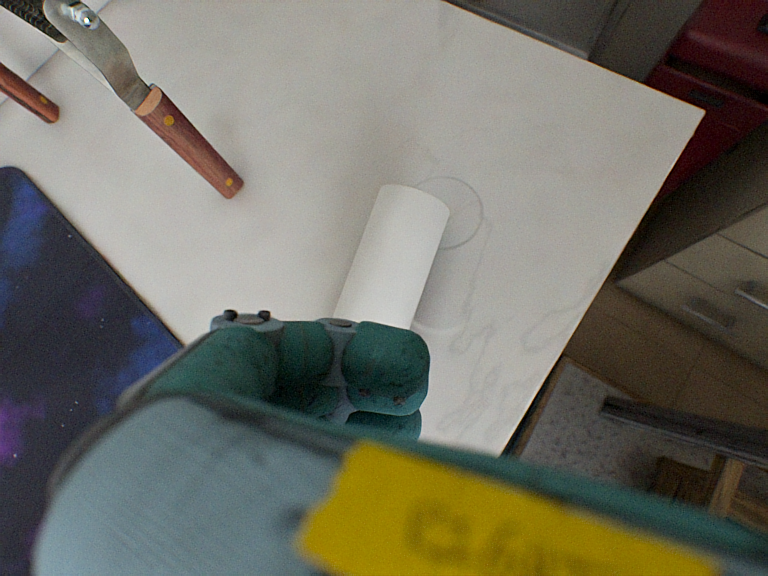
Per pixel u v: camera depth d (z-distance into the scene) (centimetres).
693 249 81.5
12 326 29.4
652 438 86.3
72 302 29.4
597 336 110.1
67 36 15.0
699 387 103.6
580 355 109.1
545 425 89.4
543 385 95.6
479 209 28.5
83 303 29.3
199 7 37.8
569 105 30.2
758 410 100.6
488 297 26.5
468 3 86.5
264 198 30.7
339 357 7.6
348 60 33.9
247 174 31.5
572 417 89.3
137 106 21.1
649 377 105.6
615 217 27.2
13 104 36.7
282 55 34.8
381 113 31.9
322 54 34.4
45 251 31.0
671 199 112.2
